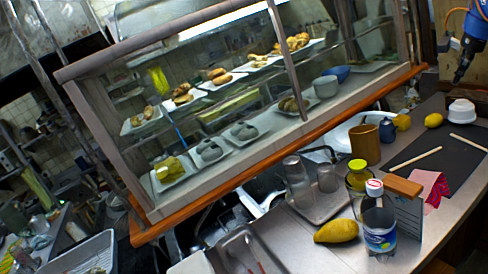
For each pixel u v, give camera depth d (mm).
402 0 3084
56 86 2050
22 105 2399
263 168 752
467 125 806
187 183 746
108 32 2120
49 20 944
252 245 722
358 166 574
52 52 985
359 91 874
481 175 611
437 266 735
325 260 597
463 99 801
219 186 732
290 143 805
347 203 725
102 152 2143
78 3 975
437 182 657
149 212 666
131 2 607
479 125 782
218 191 711
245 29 2642
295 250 655
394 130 858
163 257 1111
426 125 869
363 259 560
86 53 2080
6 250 1224
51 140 2614
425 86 1261
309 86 1116
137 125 661
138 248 952
